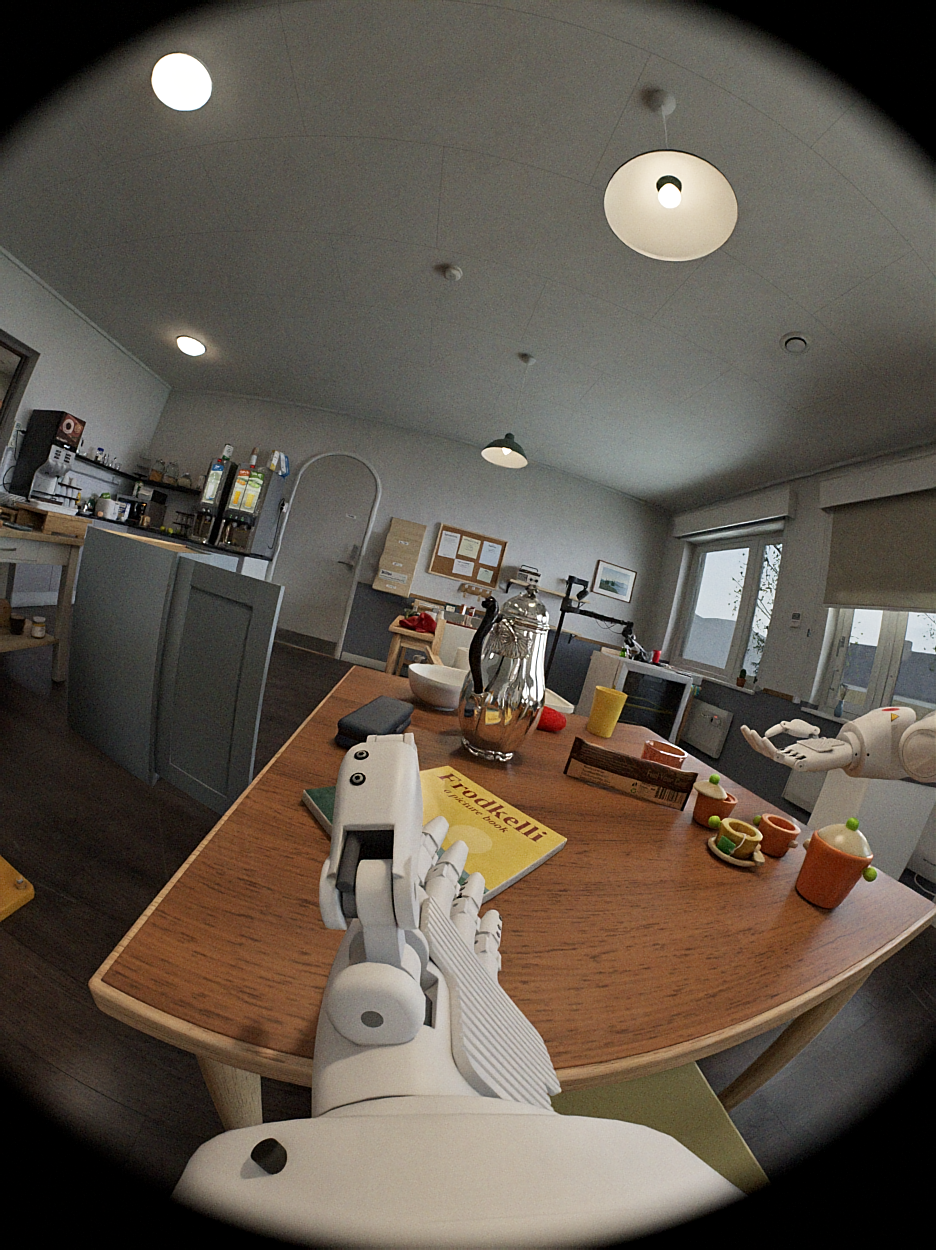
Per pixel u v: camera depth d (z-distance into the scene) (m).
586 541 4.145
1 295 1.093
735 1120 0.236
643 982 0.159
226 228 1.302
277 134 0.764
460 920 0.135
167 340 2.512
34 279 1.280
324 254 1.551
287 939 0.155
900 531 1.381
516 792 0.426
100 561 1.083
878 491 1.504
